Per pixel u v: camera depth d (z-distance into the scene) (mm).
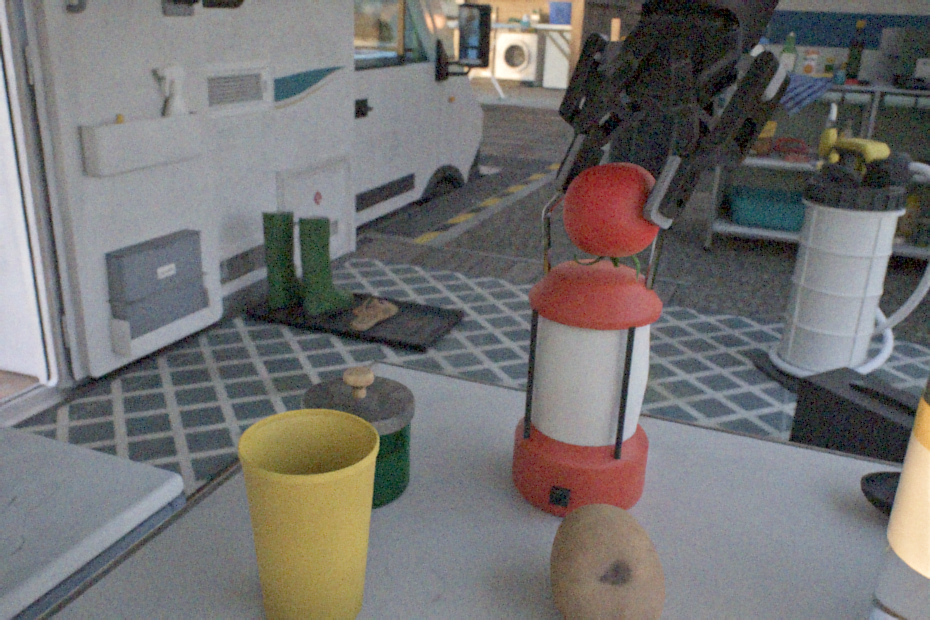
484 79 12265
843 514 618
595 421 576
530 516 600
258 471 434
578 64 539
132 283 2366
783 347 2629
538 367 586
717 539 582
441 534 575
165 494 1192
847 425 1957
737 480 657
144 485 1190
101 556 1095
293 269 2945
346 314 2998
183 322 2580
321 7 3279
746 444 714
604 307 548
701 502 626
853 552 574
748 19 470
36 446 1280
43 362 2339
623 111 520
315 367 2563
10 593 969
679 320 3084
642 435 613
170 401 2311
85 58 2168
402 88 4337
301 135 3294
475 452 683
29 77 2082
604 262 588
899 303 3382
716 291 3439
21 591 978
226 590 512
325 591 464
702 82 474
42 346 2322
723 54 468
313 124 3362
